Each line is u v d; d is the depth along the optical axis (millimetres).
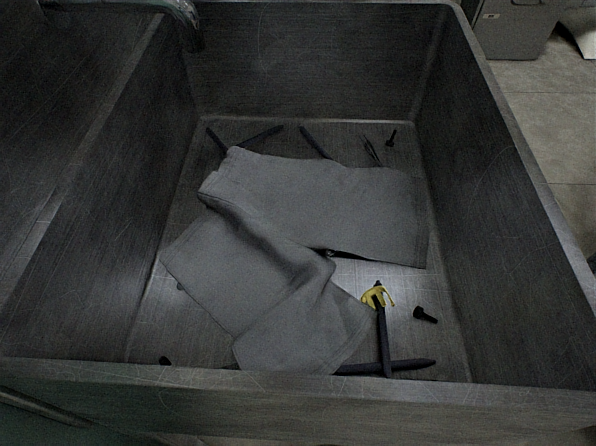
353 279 559
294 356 485
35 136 338
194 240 596
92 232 410
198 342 506
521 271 373
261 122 783
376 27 628
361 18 618
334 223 606
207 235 595
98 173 417
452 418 279
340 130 764
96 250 419
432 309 528
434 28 623
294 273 549
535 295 349
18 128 318
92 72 422
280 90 736
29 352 321
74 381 257
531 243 358
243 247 584
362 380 254
